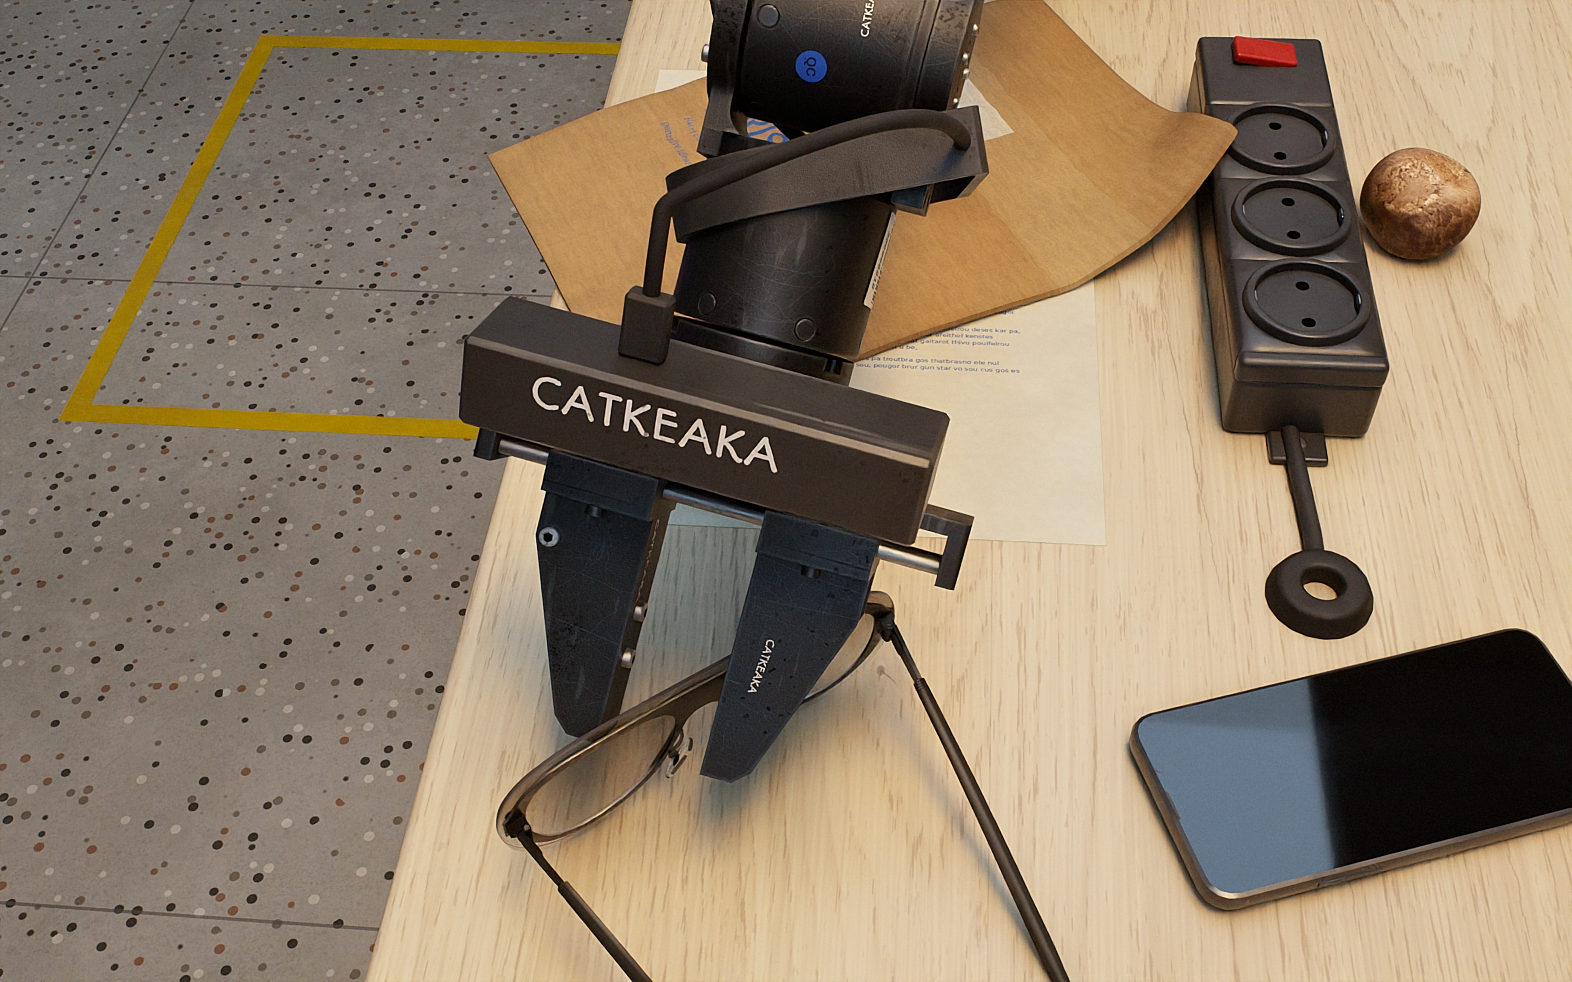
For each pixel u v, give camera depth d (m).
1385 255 0.711
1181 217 0.733
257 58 2.522
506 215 2.253
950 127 0.420
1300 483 0.618
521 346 0.418
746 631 0.488
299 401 2.029
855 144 0.451
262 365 2.074
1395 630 0.581
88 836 1.636
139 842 1.629
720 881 0.525
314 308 2.141
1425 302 0.691
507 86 2.453
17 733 1.719
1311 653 0.576
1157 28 0.830
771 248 0.458
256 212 2.276
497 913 0.521
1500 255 0.709
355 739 1.700
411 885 0.528
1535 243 0.713
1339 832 0.518
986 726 0.560
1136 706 0.564
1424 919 0.509
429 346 2.086
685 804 0.544
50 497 1.938
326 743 1.698
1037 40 0.820
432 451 1.966
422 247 2.215
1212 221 0.690
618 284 0.710
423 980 0.507
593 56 2.496
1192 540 0.611
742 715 0.491
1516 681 0.555
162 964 1.543
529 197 0.757
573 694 0.498
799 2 0.450
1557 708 0.547
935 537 0.616
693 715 0.567
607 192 0.752
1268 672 0.571
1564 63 0.798
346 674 1.755
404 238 2.228
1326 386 0.621
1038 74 0.801
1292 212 0.670
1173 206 0.698
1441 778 0.530
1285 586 0.584
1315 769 0.533
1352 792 0.527
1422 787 0.528
